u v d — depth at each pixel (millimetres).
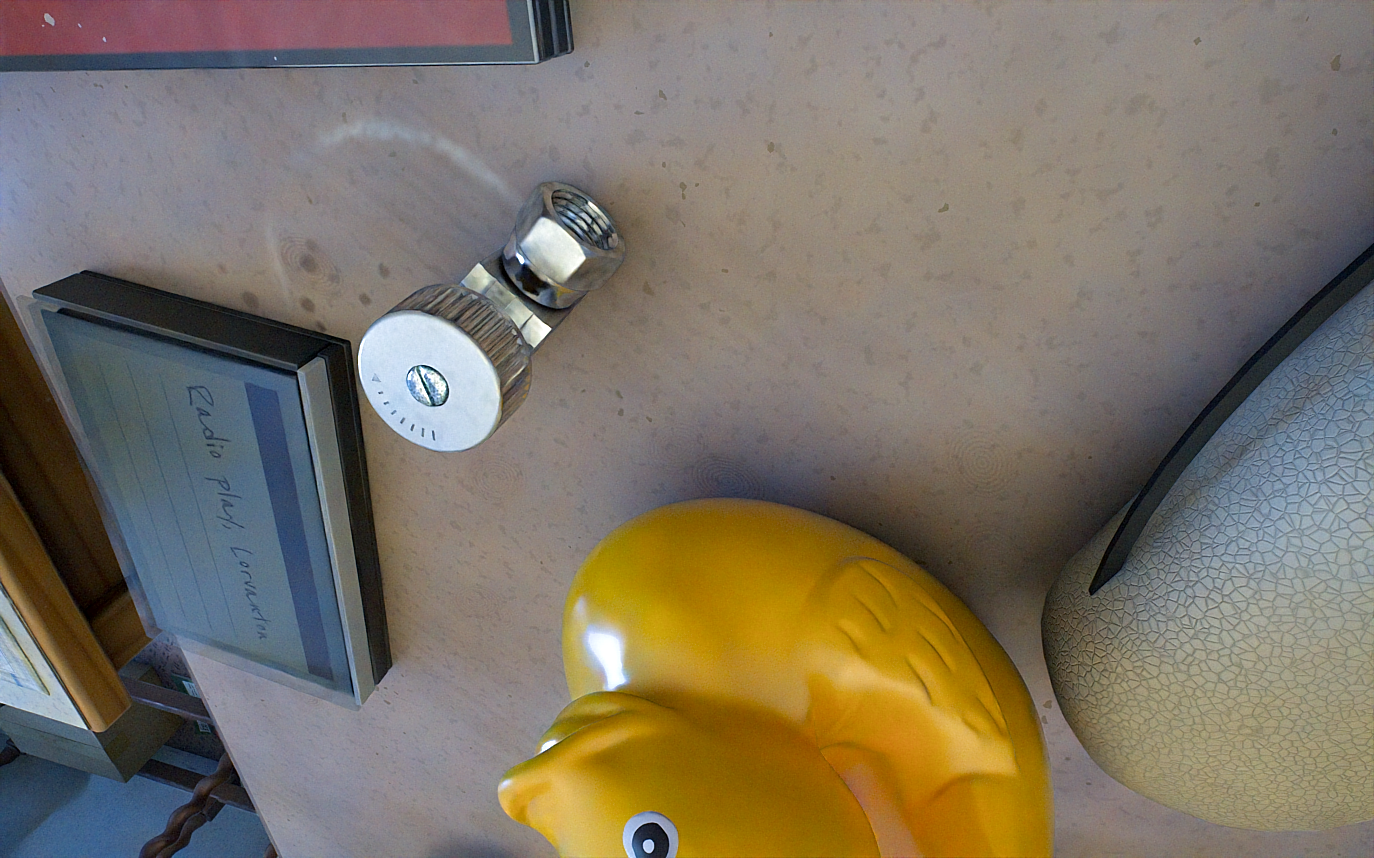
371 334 118
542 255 124
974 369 131
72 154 163
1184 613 104
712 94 121
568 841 110
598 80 125
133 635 335
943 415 137
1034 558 147
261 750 281
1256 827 120
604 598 130
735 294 137
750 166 125
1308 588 94
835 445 147
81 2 128
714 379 147
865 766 130
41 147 165
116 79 150
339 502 180
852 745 127
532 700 217
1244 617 99
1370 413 89
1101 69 105
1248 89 101
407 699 236
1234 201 108
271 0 119
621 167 131
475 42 113
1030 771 116
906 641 117
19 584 276
